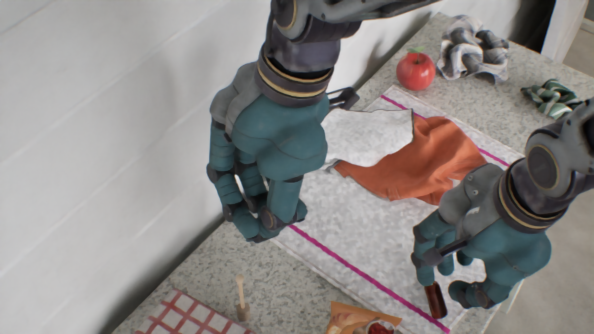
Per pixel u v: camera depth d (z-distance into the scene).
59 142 0.787
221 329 0.998
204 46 0.947
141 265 1.066
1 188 0.736
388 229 1.179
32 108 0.725
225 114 0.819
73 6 0.709
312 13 0.649
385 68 1.479
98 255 0.956
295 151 0.775
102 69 0.794
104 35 0.770
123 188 0.937
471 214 0.817
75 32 0.729
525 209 0.755
